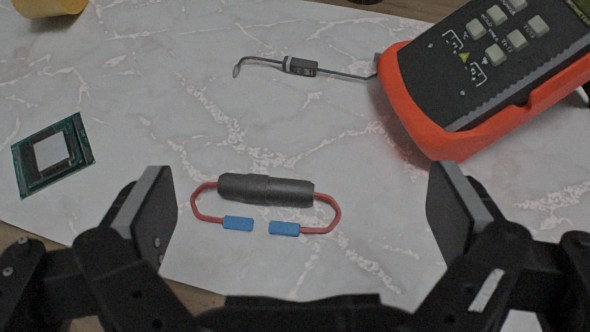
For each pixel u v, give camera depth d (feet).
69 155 0.832
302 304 0.281
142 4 1.088
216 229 0.759
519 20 0.682
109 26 1.047
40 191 0.800
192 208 0.768
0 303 0.263
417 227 0.755
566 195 0.779
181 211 0.777
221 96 0.915
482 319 0.231
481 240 0.323
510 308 0.336
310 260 0.728
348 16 1.042
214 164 0.828
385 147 0.843
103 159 0.838
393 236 0.747
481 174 0.808
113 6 1.090
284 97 0.910
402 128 0.866
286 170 0.819
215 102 0.907
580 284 0.276
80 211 0.778
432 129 0.719
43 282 0.312
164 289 0.262
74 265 0.329
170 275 0.715
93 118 0.892
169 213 0.460
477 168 0.815
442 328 0.228
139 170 0.823
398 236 0.747
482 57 0.705
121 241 0.332
